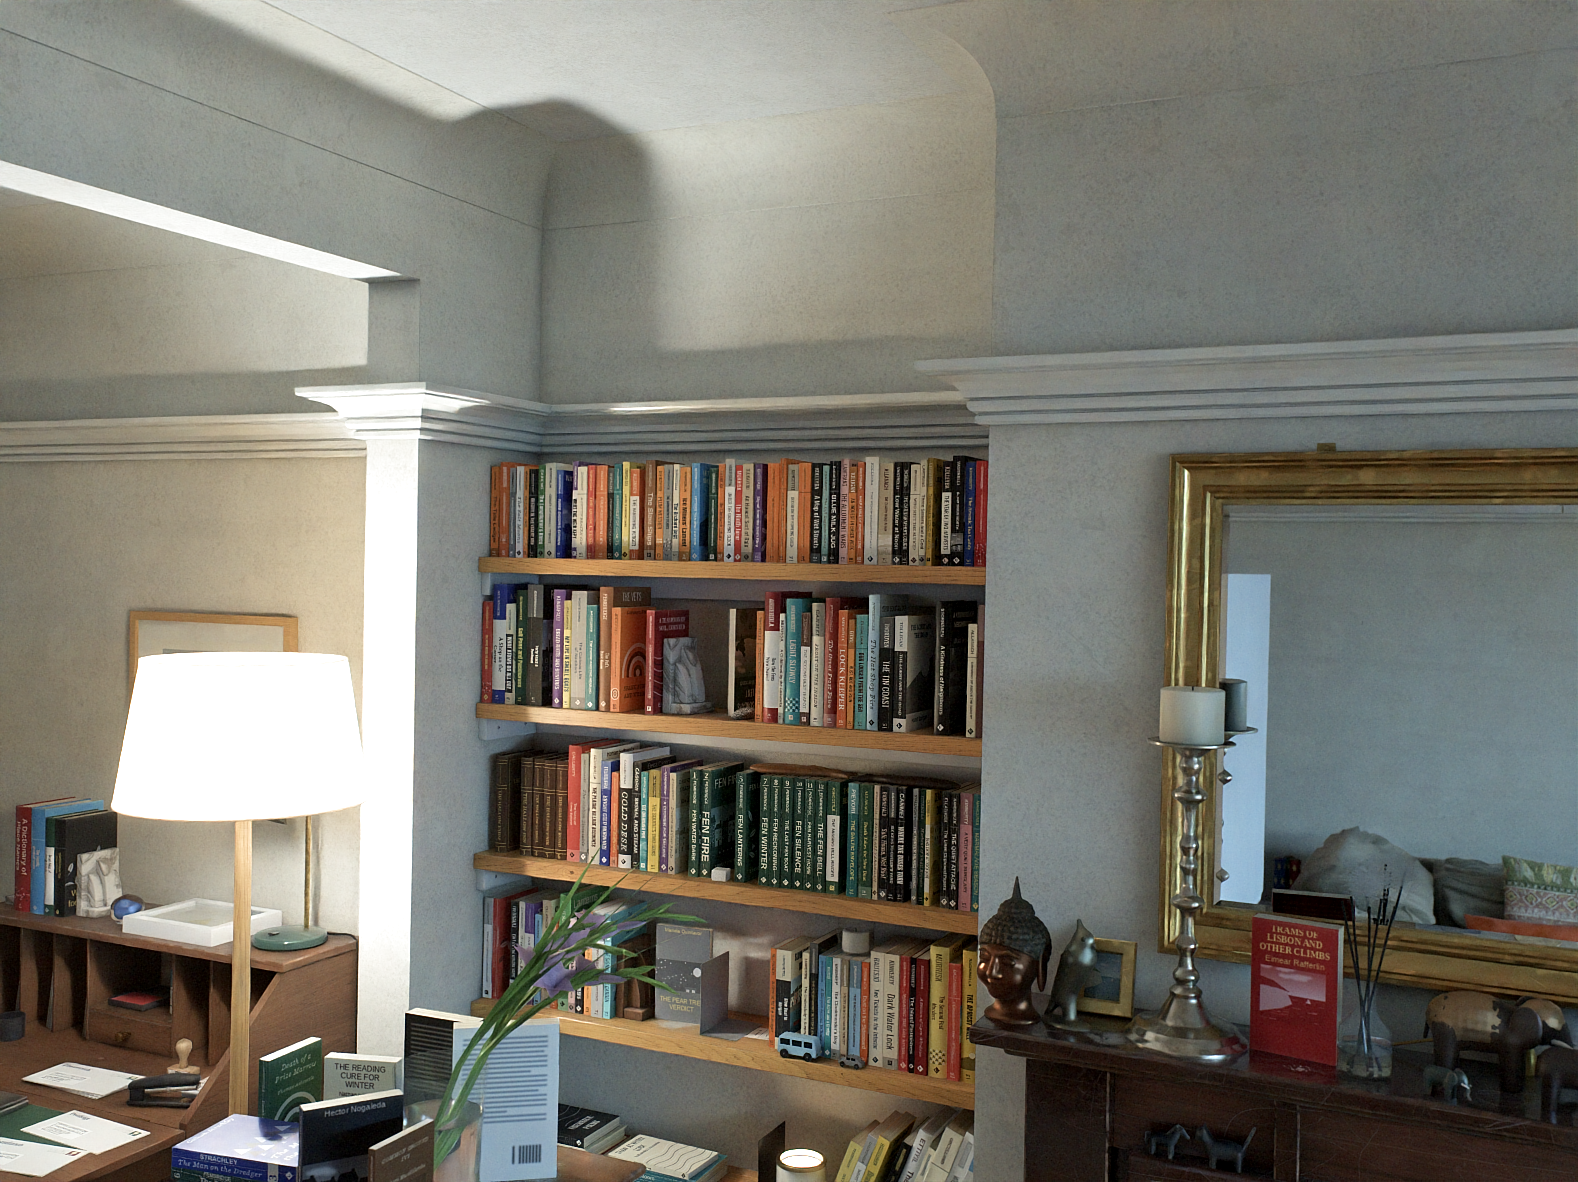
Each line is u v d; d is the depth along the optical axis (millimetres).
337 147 2500
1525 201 1923
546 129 2777
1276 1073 1880
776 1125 2828
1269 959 1960
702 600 2886
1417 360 1929
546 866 2811
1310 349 1952
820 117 2654
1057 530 2192
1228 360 2009
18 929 3523
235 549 3416
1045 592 2201
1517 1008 1856
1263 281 2063
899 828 2536
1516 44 1925
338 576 3285
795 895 2585
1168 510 2091
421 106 2597
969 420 2610
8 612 3749
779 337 2808
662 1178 2743
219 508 3437
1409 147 1981
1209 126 2093
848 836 2574
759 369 2827
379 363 2744
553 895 2943
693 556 2710
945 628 2478
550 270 3032
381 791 2753
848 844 2574
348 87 2461
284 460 3349
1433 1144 1927
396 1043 2742
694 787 2705
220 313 3428
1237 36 2059
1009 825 2229
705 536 2726
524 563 2827
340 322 3274
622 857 2775
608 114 2675
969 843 2481
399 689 2732
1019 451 2216
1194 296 2103
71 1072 3089
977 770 2646
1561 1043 1825
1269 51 2050
